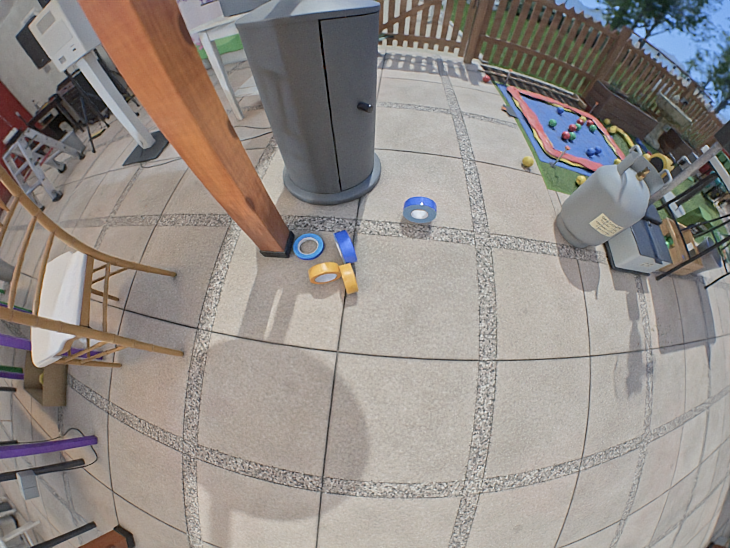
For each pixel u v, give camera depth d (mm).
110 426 626
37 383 581
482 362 788
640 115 1285
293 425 709
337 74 502
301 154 784
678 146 1303
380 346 815
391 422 717
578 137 1349
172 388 732
